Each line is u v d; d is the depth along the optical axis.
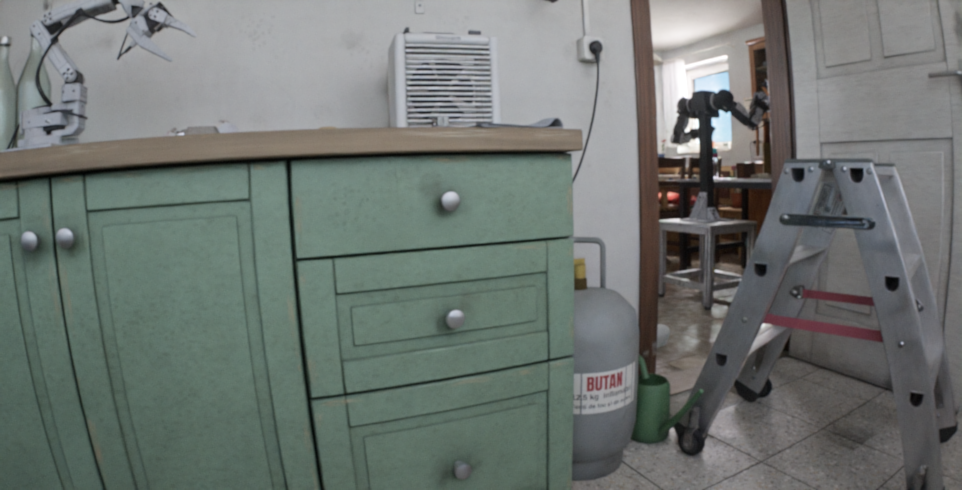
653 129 1.535
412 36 0.996
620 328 1.157
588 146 1.450
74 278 0.616
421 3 1.227
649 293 1.566
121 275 0.646
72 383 0.621
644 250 1.543
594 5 1.422
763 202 3.928
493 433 0.895
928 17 1.187
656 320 1.604
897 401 0.874
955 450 0.993
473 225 0.843
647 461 1.264
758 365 1.514
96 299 0.636
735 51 4.472
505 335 0.889
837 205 1.286
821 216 0.998
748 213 4.085
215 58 1.063
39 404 0.604
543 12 1.362
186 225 0.679
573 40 1.404
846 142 1.597
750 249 2.828
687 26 4.398
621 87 1.478
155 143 0.627
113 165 0.607
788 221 1.061
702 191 2.922
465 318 0.855
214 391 0.710
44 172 0.568
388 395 0.813
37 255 0.591
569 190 0.905
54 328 0.607
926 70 1.236
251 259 0.722
